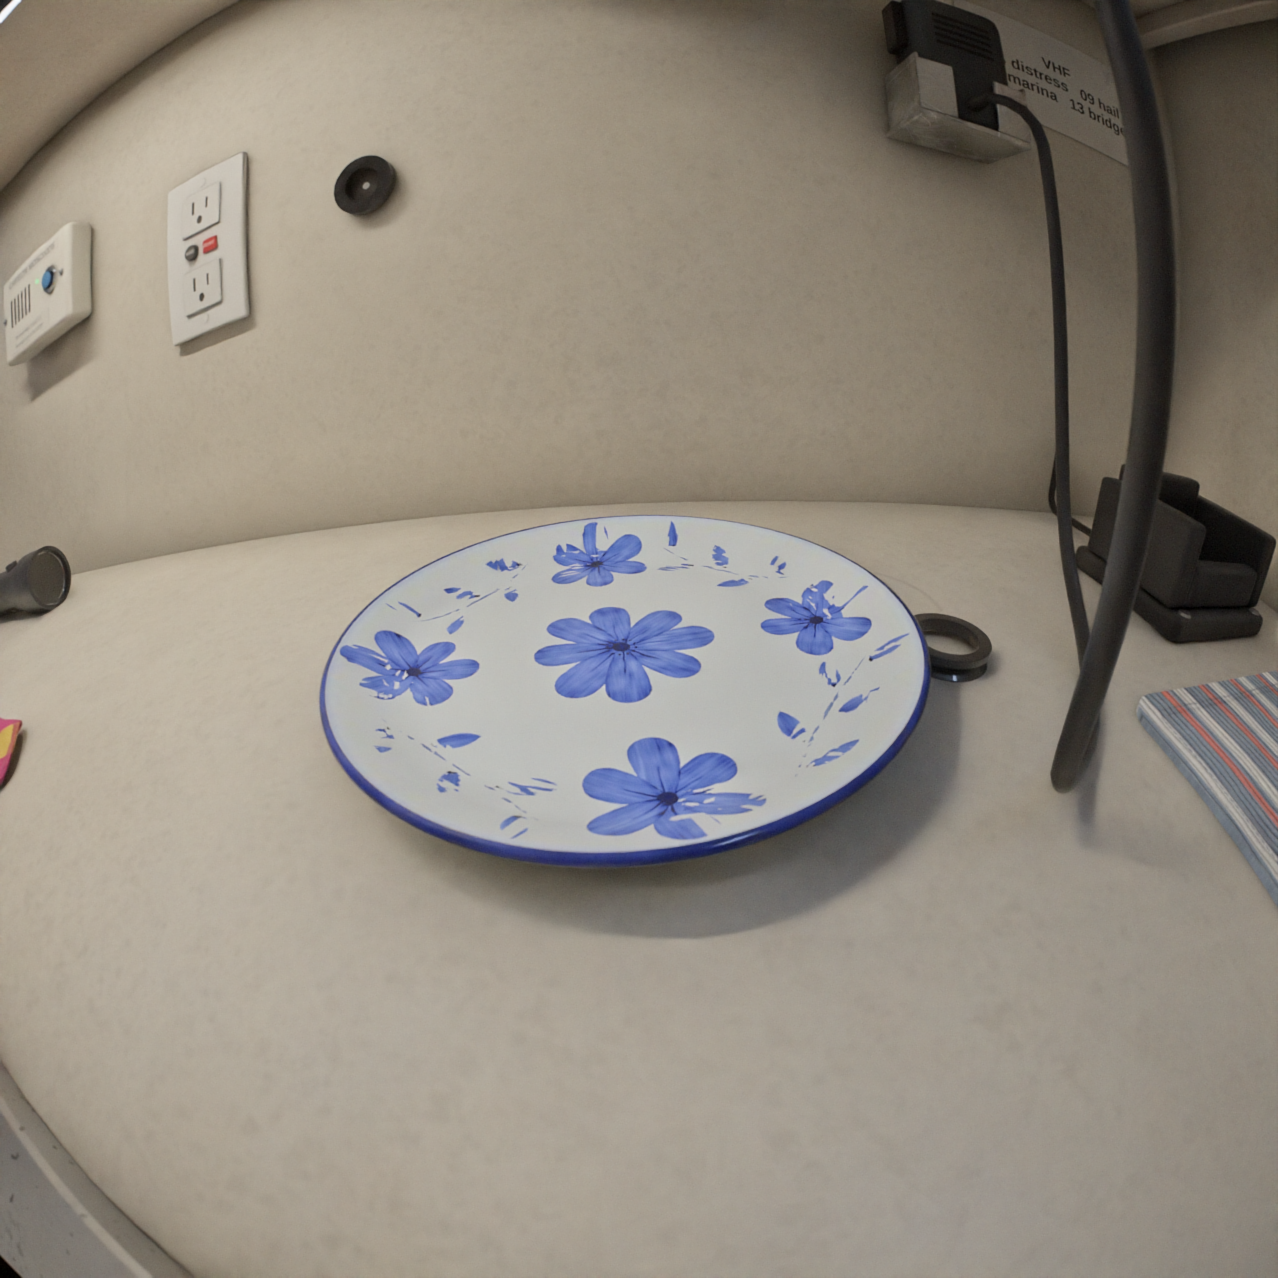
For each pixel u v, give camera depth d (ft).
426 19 0.486
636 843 0.288
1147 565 0.568
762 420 0.931
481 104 0.612
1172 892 0.251
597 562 0.691
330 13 0.427
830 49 0.555
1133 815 0.320
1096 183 0.622
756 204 0.734
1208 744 0.357
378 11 0.452
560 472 0.971
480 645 0.532
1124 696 0.451
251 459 0.911
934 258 0.765
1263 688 0.413
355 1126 0.173
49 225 0.479
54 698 0.474
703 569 0.669
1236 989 0.165
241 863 0.313
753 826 0.289
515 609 0.595
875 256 0.773
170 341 0.751
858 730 0.382
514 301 0.813
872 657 0.470
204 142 0.529
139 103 0.398
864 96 0.605
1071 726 0.255
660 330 0.850
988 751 0.409
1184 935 0.218
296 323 0.786
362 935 0.280
